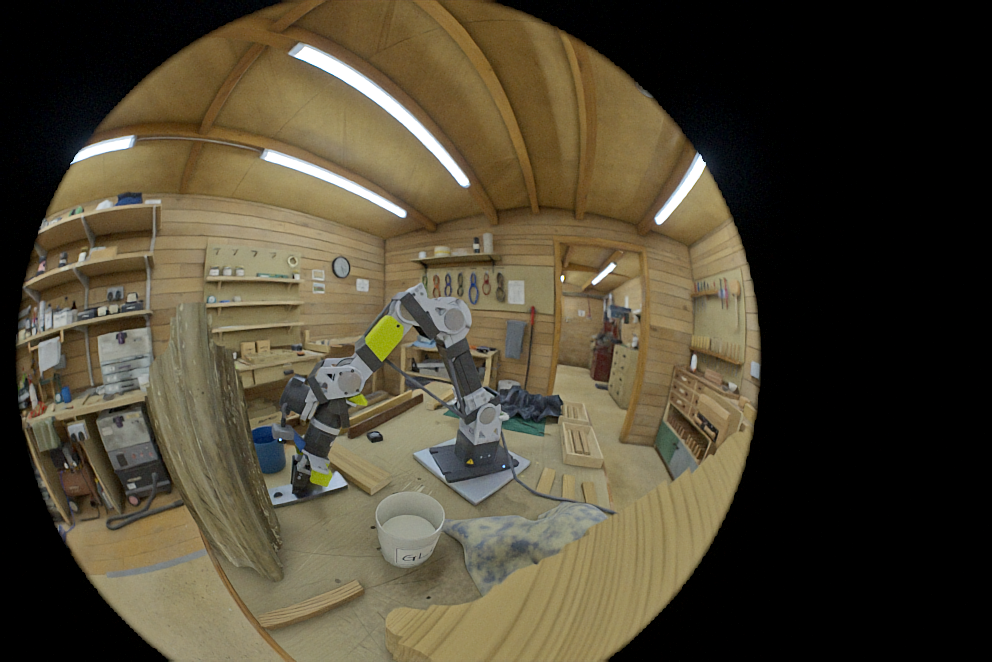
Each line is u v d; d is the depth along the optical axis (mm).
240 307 1611
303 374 1828
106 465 572
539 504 317
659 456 1001
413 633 67
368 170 1398
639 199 717
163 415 141
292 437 358
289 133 842
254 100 480
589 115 309
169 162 591
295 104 613
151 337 1011
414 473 459
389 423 701
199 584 429
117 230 593
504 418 659
